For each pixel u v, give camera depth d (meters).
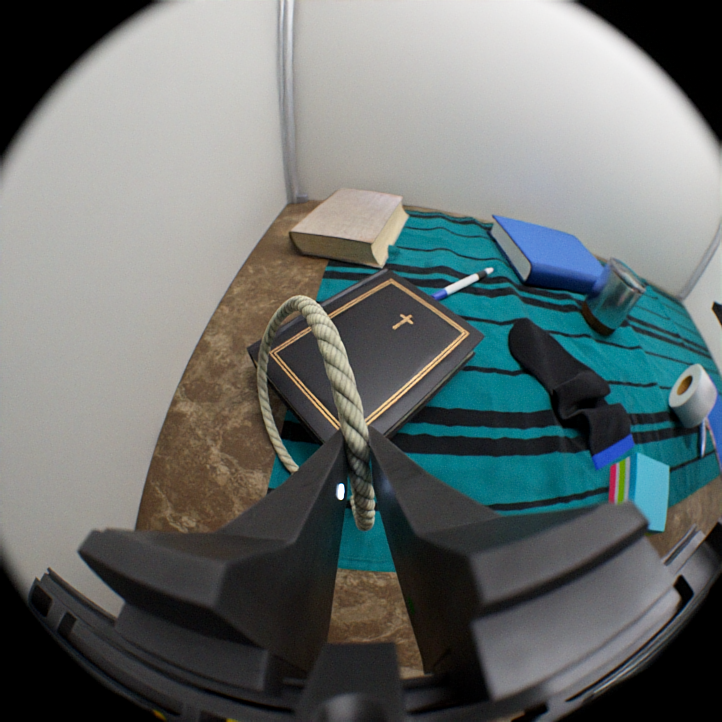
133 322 0.175
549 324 0.324
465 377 0.270
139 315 0.181
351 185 0.479
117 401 0.160
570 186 0.386
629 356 0.303
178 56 0.090
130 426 0.175
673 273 0.434
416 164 0.430
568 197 0.408
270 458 0.216
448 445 0.228
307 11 0.168
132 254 0.158
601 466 0.206
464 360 0.276
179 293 0.235
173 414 0.230
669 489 0.174
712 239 0.266
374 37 0.221
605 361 0.292
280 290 0.335
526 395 0.257
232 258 0.334
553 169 0.370
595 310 0.309
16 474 0.051
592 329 0.328
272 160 0.377
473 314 0.323
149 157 0.135
